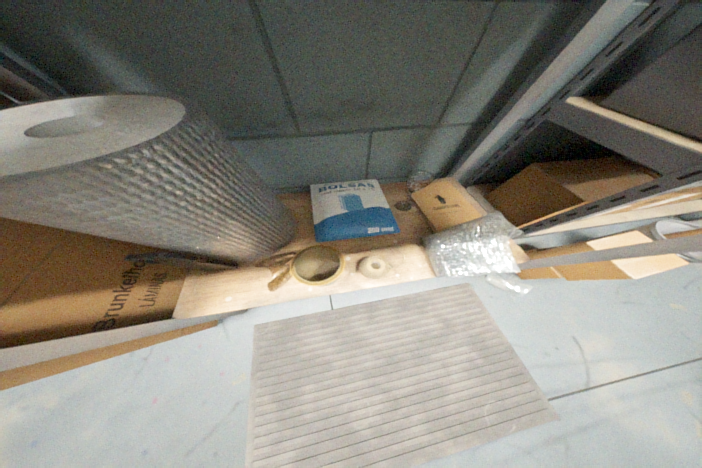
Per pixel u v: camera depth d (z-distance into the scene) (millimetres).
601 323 495
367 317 494
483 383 412
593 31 243
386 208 427
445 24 244
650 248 225
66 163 117
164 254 227
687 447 358
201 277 353
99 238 270
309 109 327
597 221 604
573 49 260
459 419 376
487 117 409
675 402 399
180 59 236
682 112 270
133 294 300
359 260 380
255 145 383
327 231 372
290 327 476
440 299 525
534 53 296
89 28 200
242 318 491
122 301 283
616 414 386
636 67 348
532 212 510
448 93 339
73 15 190
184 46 225
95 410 379
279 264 366
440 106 363
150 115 166
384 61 274
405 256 388
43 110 170
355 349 448
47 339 206
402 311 505
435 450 350
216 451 347
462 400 394
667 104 280
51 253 221
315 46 244
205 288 340
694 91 258
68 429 362
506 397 398
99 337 212
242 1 199
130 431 361
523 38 273
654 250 223
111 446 349
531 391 404
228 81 267
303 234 420
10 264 192
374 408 384
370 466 336
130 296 295
